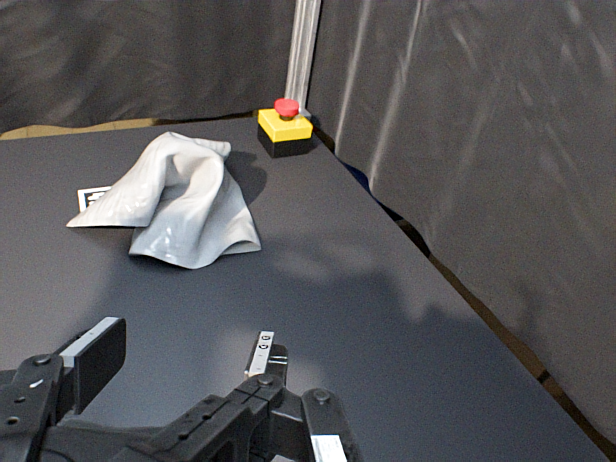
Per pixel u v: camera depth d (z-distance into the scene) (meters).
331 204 0.661
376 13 0.605
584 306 0.442
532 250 0.475
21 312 0.445
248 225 0.581
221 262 0.538
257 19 0.738
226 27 0.718
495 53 0.475
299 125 0.718
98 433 0.112
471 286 0.562
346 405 0.424
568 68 0.400
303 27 0.727
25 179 0.598
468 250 0.556
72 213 0.563
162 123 2.183
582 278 0.439
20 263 0.491
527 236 0.477
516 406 0.451
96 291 0.478
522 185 0.465
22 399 0.114
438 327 0.514
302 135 0.725
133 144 0.700
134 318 0.460
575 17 0.388
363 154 0.725
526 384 0.473
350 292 0.534
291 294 0.517
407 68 0.578
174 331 0.456
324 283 0.538
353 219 0.642
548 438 0.430
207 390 0.414
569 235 0.435
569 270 0.446
